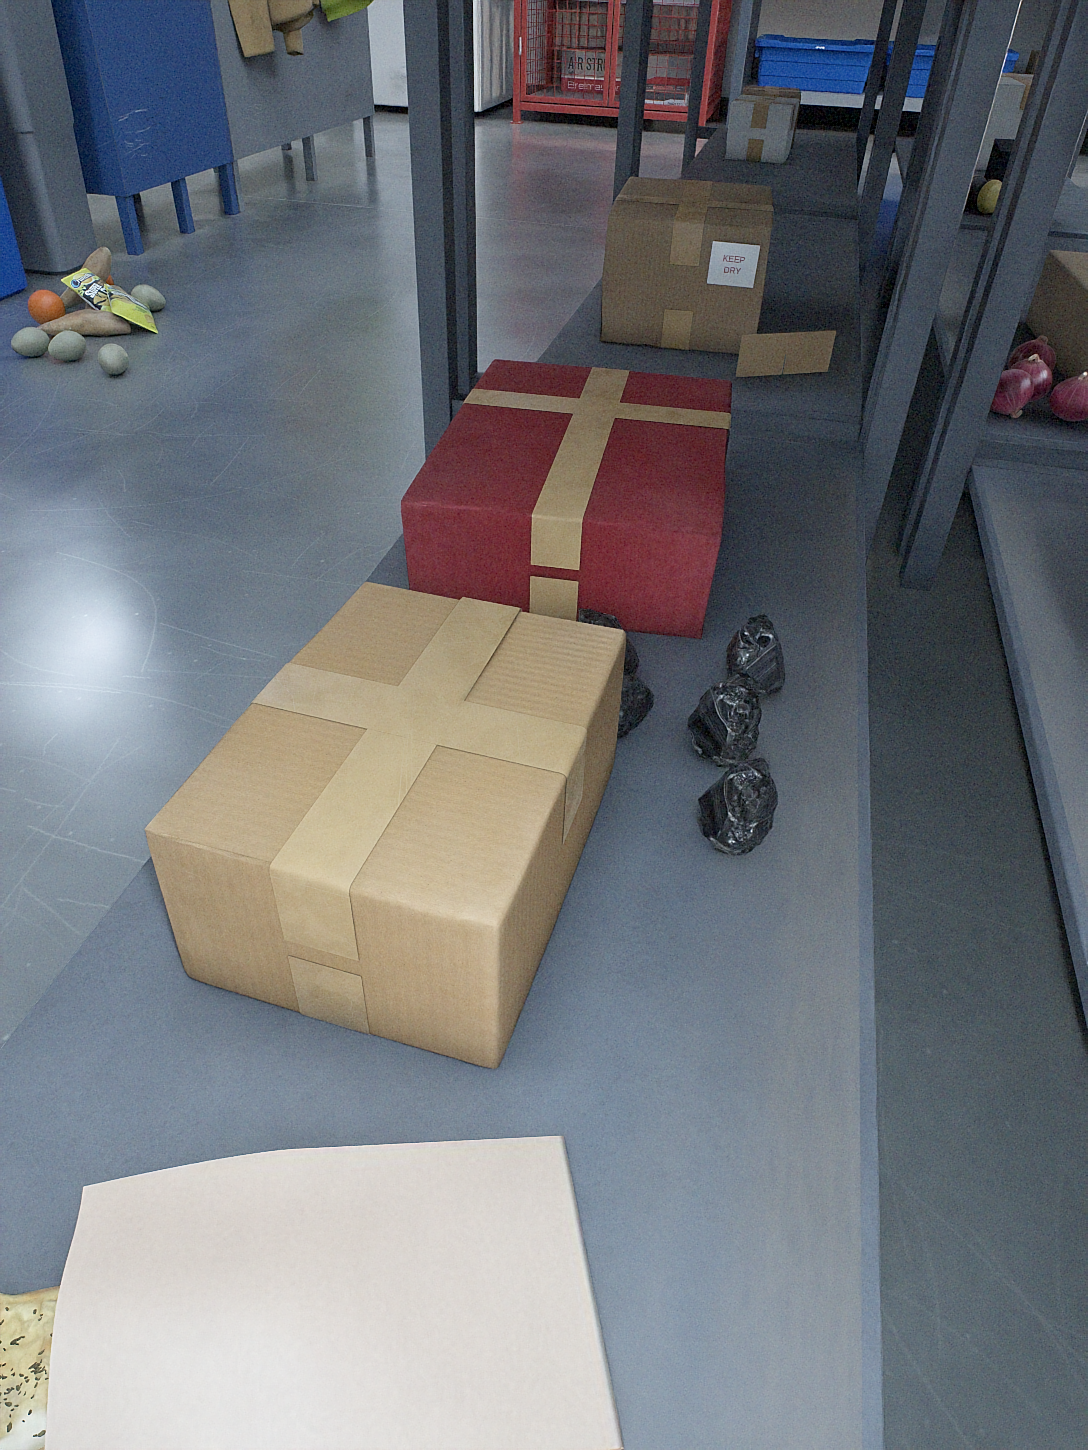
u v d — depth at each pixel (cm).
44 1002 61.8
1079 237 248.6
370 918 52.9
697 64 362.9
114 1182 48.1
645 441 104.9
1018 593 105.5
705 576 91.7
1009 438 139.8
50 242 253.9
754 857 73.6
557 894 65.9
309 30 345.1
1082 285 158.1
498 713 63.8
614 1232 51.8
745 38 460.0
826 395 151.1
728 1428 45.1
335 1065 59.0
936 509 136.4
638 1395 46.0
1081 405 141.2
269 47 308.2
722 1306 49.2
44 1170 53.5
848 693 90.3
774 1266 50.7
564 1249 50.5
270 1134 55.4
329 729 62.1
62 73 243.5
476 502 92.2
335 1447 41.7
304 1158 51.2
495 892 51.9
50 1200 52.2
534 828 55.7
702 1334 48.1
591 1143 55.6
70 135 250.9
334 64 366.7
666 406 113.0
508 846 54.6
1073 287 161.7
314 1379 43.0
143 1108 56.4
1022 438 139.9
